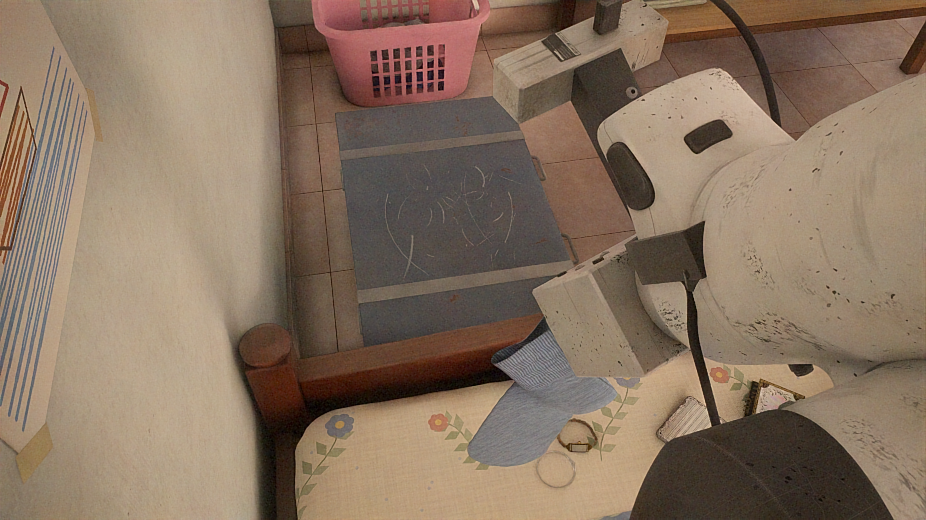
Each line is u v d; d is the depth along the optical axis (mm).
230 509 824
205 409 771
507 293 1400
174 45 871
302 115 2249
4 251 388
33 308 411
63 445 429
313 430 995
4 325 377
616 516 911
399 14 2362
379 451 965
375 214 1534
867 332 218
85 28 568
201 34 1058
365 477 941
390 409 1013
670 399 1026
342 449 967
